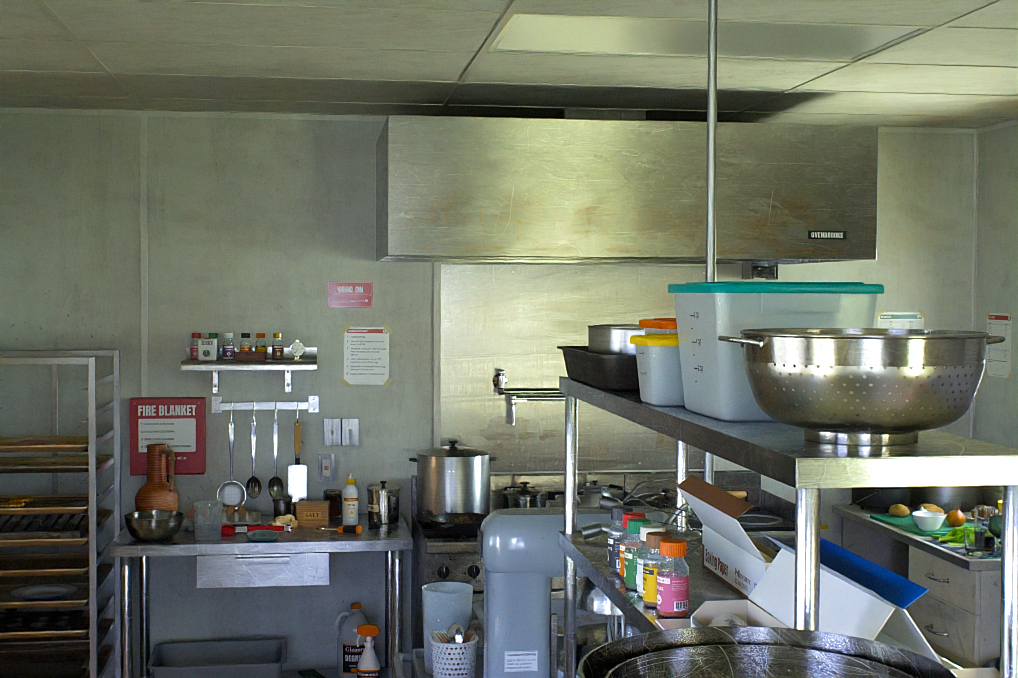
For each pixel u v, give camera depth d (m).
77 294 5.672
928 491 5.916
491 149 4.940
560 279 5.952
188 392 5.747
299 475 5.750
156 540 5.189
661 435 6.036
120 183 5.683
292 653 5.841
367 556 5.873
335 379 5.831
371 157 5.824
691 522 5.582
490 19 3.774
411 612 5.879
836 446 1.450
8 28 3.930
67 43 4.165
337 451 5.842
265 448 5.799
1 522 5.137
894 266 6.164
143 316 5.708
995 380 6.031
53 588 5.221
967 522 5.667
